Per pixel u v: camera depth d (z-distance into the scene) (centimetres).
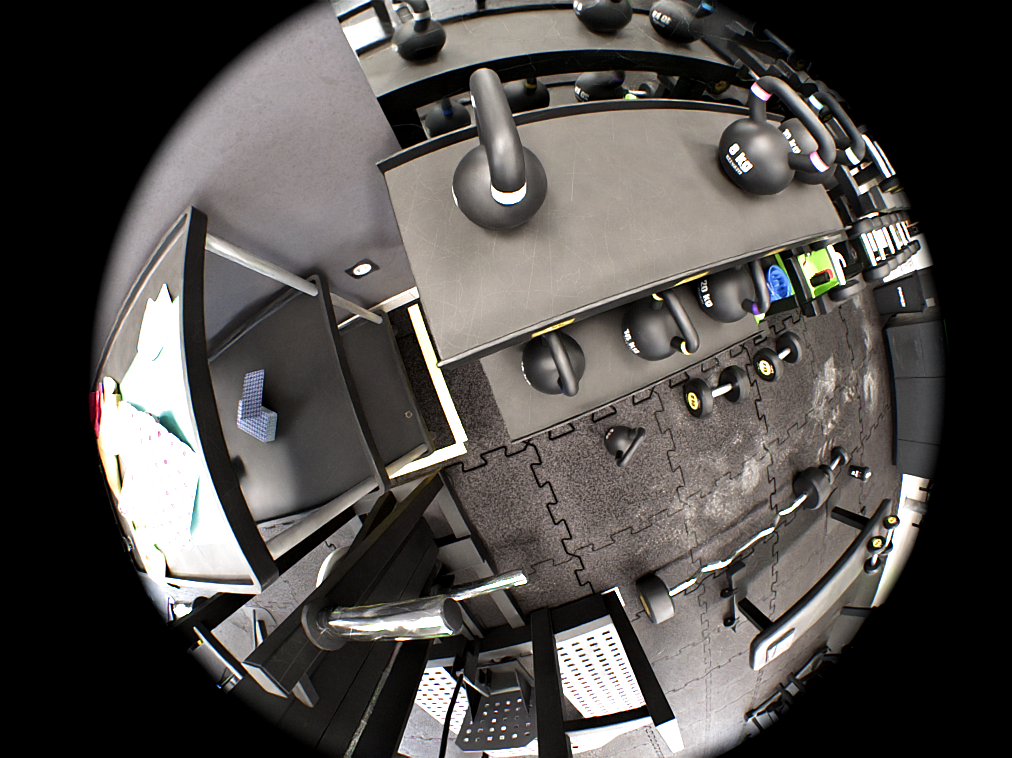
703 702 102.0
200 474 19.7
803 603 63.5
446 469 105.9
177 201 18.9
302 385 56.2
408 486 98.6
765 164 24.4
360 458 55.9
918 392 74.4
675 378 106.6
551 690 58.0
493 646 88.8
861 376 106.8
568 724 43.3
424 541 88.8
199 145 14.8
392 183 33.0
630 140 33.2
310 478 55.8
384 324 90.7
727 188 33.1
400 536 57.7
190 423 19.8
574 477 105.9
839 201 74.3
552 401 76.4
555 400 76.4
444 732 42.4
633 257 32.8
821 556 104.5
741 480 105.8
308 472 55.8
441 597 25.4
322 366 56.3
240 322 60.2
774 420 106.3
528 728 57.9
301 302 56.6
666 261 32.8
